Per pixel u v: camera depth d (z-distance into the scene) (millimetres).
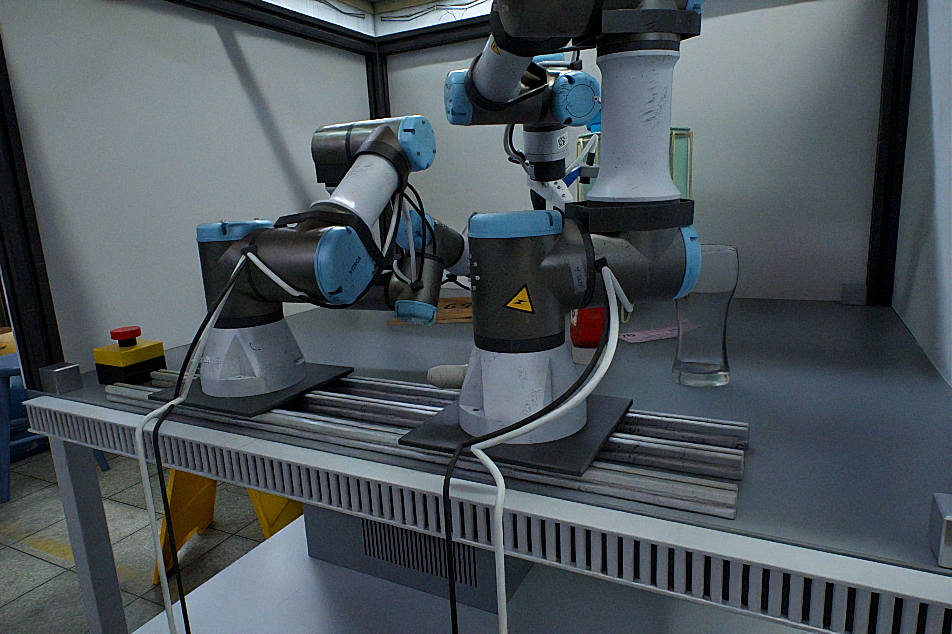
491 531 505
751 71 1185
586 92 704
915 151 975
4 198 816
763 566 404
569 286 545
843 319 1045
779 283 1239
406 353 975
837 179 1155
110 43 971
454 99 688
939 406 644
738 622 990
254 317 725
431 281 877
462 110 695
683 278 573
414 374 859
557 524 477
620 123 543
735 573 415
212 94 1145
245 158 1222
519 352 546
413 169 829
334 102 1448
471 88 668
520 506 493
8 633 1393
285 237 675
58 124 908
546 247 534
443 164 1544
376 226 1619
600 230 550
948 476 498
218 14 1141
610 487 493
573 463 500
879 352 846
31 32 870
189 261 1119
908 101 1049
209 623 1054
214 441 662
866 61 1097
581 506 488
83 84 937
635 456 548
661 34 513
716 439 576
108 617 963
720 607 424
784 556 410
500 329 545
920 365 781
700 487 462
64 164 919
